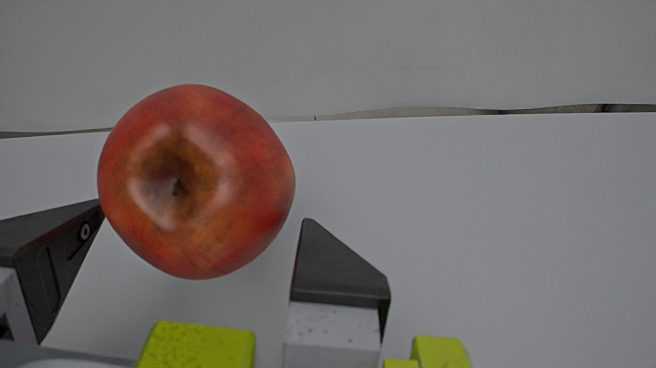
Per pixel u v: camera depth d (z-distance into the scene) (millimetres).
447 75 326
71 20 254
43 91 289
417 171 309
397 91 334
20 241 120
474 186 303
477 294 254
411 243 273
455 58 314
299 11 267
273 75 302
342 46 294
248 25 272
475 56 312
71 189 287
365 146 321
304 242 147
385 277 126
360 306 117
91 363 84
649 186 310
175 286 249
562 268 267
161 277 252
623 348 236
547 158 322
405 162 313
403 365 101
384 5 276
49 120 309
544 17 287
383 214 286
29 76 278
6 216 271
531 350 235
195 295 247
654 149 334
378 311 118
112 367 84
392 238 275
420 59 313
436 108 1614
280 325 239
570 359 232
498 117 346
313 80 310
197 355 91
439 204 292
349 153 316
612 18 297
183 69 299
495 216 288
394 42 299
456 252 271
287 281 255
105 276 250
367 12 278
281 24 272
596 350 235
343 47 295
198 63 296
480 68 321
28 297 121
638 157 328
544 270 265
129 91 302
